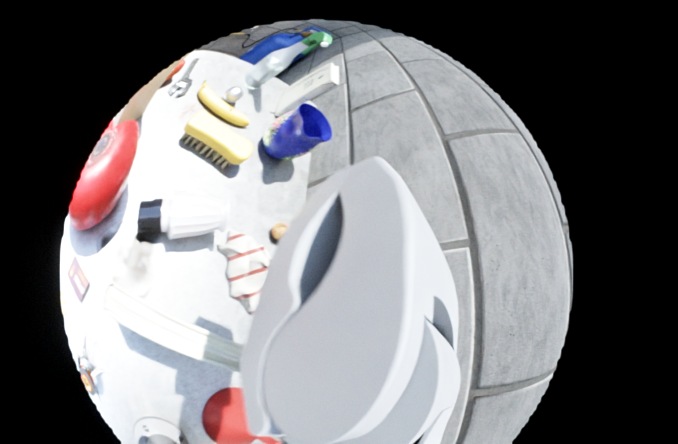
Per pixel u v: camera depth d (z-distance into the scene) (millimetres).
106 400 155
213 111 345
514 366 189
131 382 210
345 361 58
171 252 293
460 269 278
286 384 67
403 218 66
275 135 387
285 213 469
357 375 54
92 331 175
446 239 300
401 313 54
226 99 351
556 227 158
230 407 297
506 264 230
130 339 227
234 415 289
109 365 187
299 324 74
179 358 280
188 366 288
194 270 319
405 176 363
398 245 63
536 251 194
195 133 285
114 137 116
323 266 103
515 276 218
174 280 293
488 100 231
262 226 423
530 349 176
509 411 165
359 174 100
